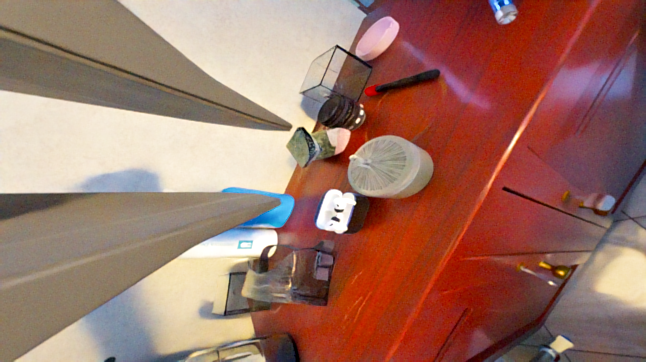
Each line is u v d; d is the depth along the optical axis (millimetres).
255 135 419
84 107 300
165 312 454
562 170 278
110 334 417
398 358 188
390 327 187
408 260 193
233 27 347
